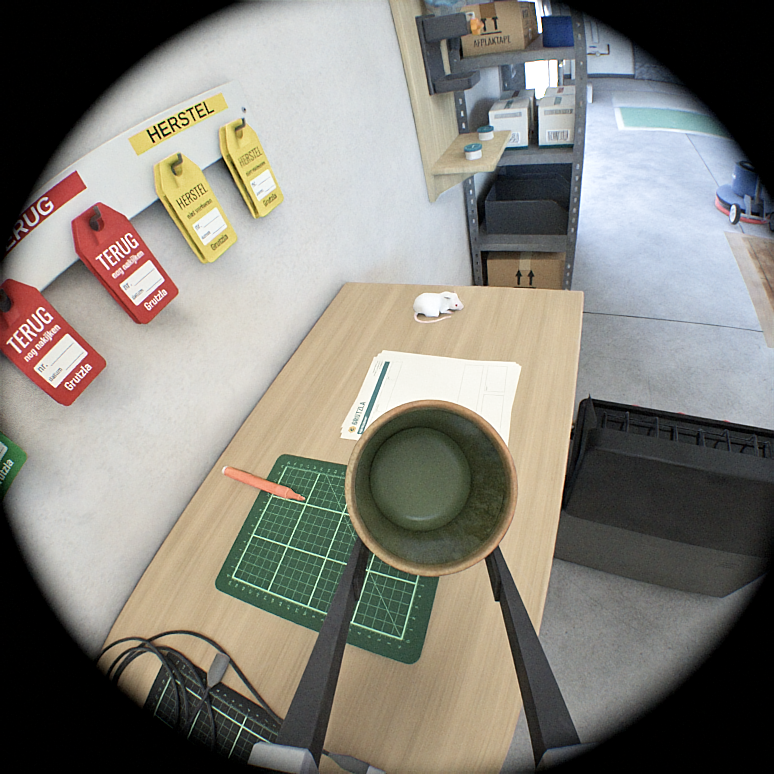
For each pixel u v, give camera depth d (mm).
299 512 412
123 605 383
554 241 1402
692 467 490
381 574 348
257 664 315
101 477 355
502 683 269
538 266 1550
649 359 1492
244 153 420
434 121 973
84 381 300
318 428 491
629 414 910
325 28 541
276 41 459
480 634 297
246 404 539
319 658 105
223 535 416
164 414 419
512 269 1605
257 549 393
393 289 667
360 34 631
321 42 542
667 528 647
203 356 459
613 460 553
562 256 1507
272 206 479
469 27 780
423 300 572
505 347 509
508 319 545
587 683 858
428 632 307
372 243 806
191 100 359
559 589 1036
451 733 252
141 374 386
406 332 579
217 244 411
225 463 487
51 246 269
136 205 335
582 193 2564
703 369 1393
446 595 325
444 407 154
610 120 3586
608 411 931
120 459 373
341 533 385
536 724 83
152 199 349
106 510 362
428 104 921
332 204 655
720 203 2077
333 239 674
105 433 355
